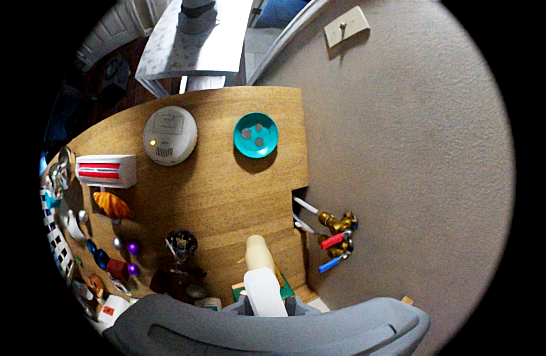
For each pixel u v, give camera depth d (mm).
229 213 370
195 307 68
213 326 53
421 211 153
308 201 472
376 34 132
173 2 181
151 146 231
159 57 281
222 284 400
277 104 364
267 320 69
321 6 176
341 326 56
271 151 360
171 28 252
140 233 271
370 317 57
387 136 196
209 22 284
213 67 377
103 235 204
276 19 1103
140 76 271
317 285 495
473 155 62
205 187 334
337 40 207
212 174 335
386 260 216
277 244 450
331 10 175
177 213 313
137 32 442
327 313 75
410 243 169
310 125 387
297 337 51
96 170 151
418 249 152
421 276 133
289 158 408
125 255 246
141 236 273
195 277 343
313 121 371
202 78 1032
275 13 1069
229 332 51
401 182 186
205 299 368
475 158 60
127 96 739
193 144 280
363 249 276
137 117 227
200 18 240
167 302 60
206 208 343
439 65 68
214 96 299
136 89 769
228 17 328
